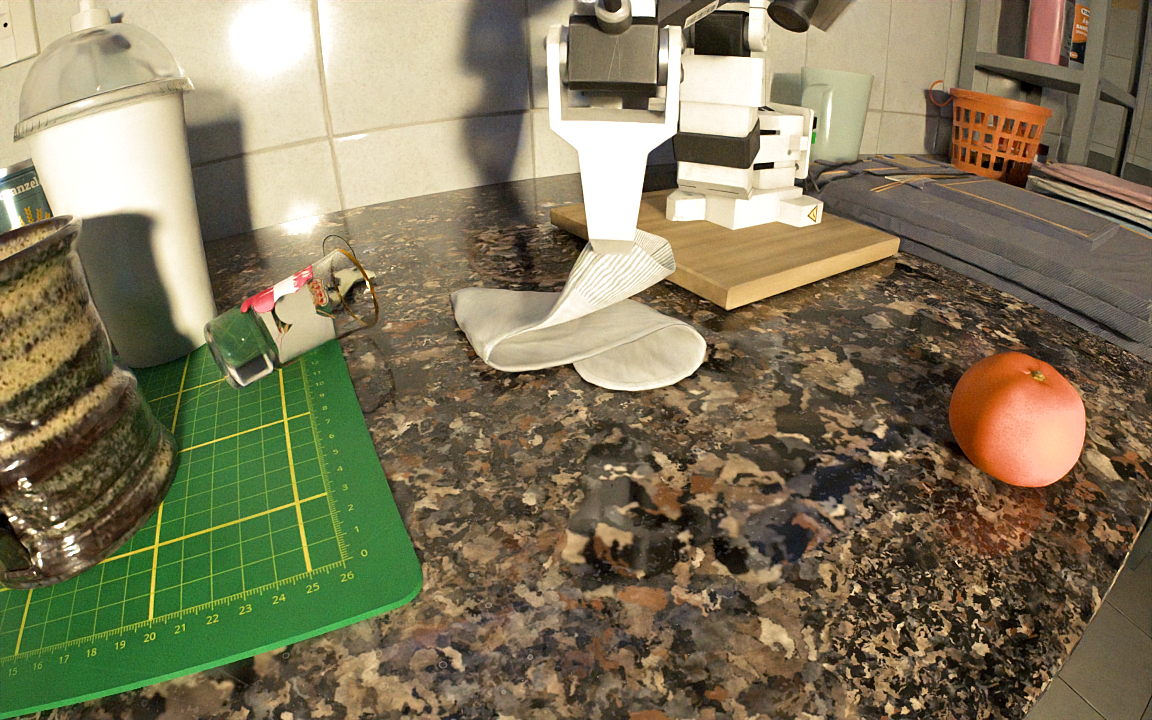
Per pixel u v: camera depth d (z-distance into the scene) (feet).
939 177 1.420
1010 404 0.455
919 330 0.811
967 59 2.477
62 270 0.385
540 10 1.562
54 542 0.384
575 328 0.813
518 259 1.117
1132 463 0.484
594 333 0.782
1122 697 2.214
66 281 0.391
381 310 0.927
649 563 0.457
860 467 0.544
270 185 1.471
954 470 0.523
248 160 1.406
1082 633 0.322
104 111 0.546
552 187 1.686
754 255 0.981
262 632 0.378
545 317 0.732
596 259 0.727
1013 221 1.021
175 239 0.719
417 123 1.590
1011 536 0.431
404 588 0.427
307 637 0.385
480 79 1.600
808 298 0.923
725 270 0.916
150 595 0.395
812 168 1.346
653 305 0.907
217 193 1.405
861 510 0.490
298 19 1.277
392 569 0.444
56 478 0.375
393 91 1.503
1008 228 0.977
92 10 0.806
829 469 0.545
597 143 0.582
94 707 0.296
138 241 0.662
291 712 0.328
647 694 0.350
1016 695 0.293
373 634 0.395
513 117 1.709
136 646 0.346
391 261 1.145
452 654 0.382
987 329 0.810
